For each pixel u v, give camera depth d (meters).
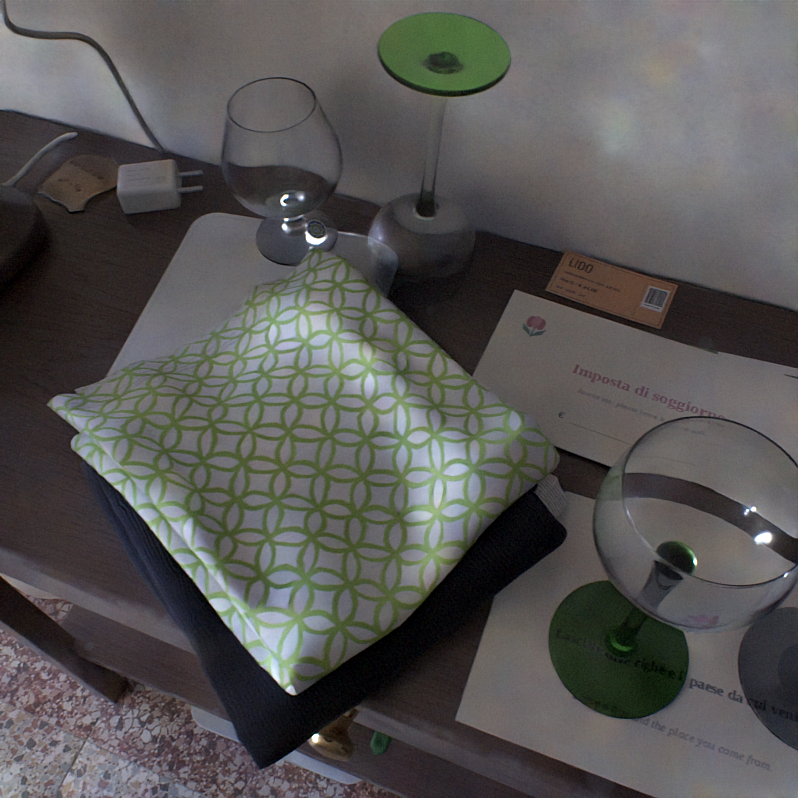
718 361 0.529
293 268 0.590
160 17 0.572
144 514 0.438
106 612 0.564
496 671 0.424
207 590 0.419
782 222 0.513
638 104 0.486
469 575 0.422
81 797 1.127
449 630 0.419
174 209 0.636
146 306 0.573
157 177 0.624
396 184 0.615
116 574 0.464
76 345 0.561
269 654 0.403
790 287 0.552
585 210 0.566
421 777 0.929
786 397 0.511
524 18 0.470
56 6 0.602
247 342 0.534
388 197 0.630
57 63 0.651
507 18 0.474
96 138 0.690
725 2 0.421
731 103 0.463
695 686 0.417
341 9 0.511
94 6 0.588
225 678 0.399
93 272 0.600
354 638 0.397
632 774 0.394
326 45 0.538
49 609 1.283
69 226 0.629
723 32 0.433
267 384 0.498
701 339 0.547
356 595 0.411
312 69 0.558
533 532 0.430
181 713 1.187
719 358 0.530
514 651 0.430
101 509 0.488
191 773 1.140
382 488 0.458
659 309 0.562
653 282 0.577
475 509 0.427
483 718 0.411
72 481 0.499
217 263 0.595
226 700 0.394
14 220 0.603
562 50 0.477
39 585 0.581
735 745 0.400
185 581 0.429
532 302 0.561
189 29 0.571
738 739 0.402
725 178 0.503
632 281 0.578
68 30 0.617
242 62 0.577
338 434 0.473
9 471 0.505
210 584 0.420
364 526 0.444
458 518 0.428
